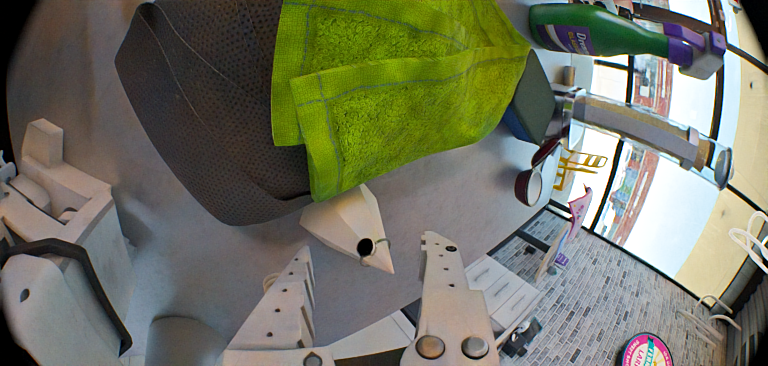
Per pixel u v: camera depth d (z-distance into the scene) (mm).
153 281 94
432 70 84
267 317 57
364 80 75
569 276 1893
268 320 56
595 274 1804
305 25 55
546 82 182
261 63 65
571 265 2011
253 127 81
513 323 1137
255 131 82
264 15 55
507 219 310
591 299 1567
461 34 88
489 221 278
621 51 123
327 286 176
